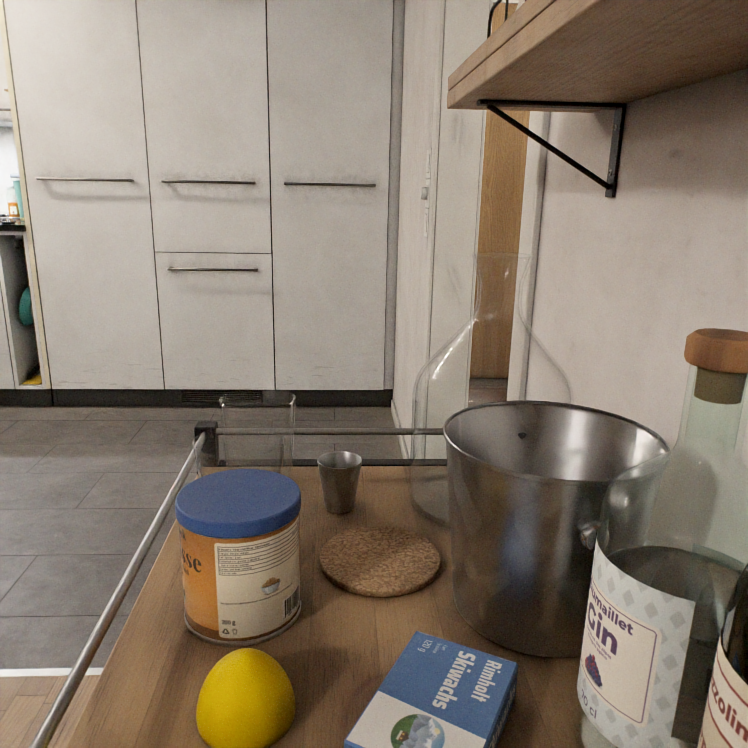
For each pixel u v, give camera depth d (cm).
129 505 231.4
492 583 42.7
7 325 314.2
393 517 61.2
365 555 53.6
